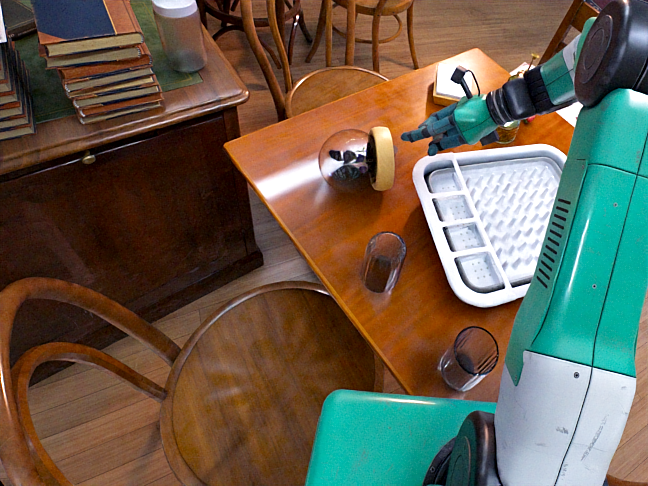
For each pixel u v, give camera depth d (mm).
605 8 387
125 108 766
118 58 692
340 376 872
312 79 1427
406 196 871
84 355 571
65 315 996
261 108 1868
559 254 346
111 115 767
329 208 804
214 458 735
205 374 811
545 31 3032
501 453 329
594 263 333
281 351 872
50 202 776
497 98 691
